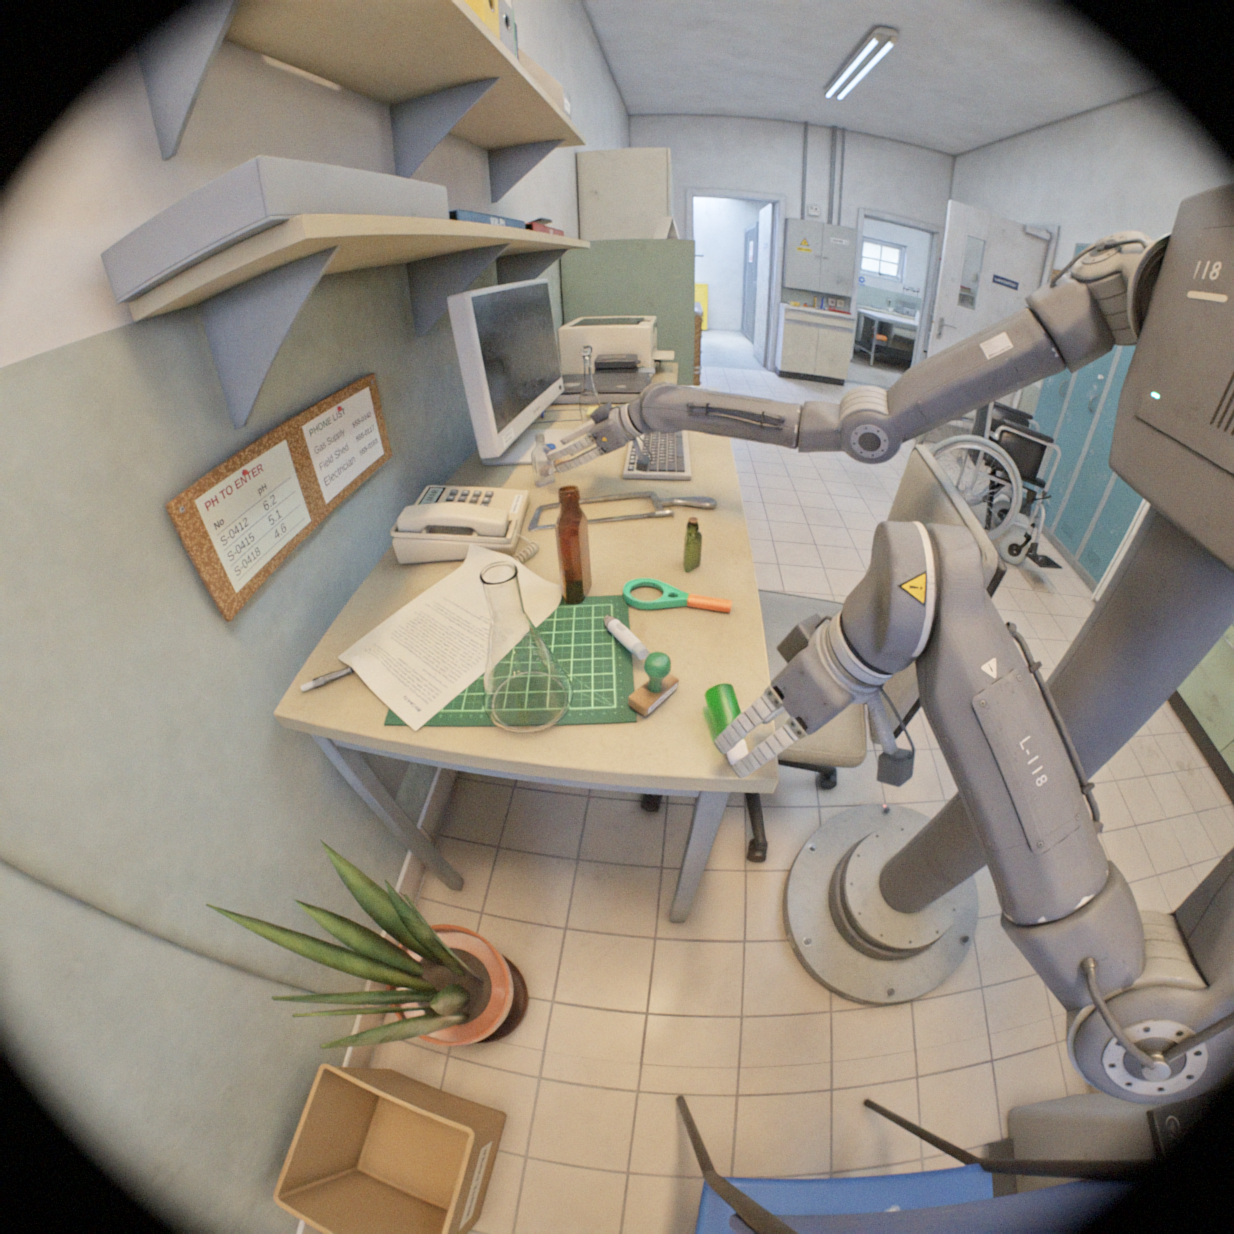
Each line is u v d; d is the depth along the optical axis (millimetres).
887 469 2873
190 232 211
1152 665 311
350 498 773
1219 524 200
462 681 576
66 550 261
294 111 352
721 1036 766
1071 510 2018
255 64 261
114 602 325
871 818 1100
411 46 342
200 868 417
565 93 745
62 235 173
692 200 3700
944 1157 469
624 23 1491
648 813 1212
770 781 473
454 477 1038
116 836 304
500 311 819
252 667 557
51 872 220
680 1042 762
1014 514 1890
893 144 2860
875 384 4934
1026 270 2234
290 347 537
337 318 622
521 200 1262
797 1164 525
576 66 1444
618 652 610
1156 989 117
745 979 864
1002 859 208
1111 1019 124
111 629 322
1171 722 1195
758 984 852
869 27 1245
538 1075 702
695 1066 717
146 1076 241
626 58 1934
